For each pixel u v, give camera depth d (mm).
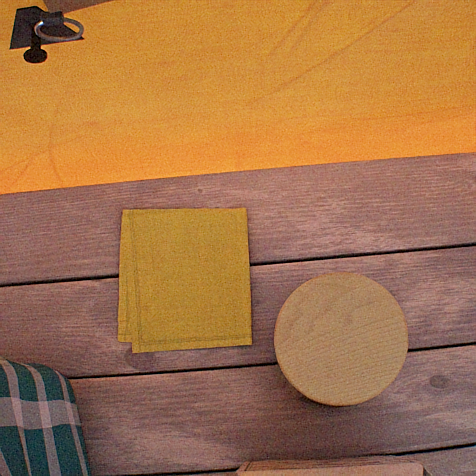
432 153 934
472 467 713
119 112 746
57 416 626
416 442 720
